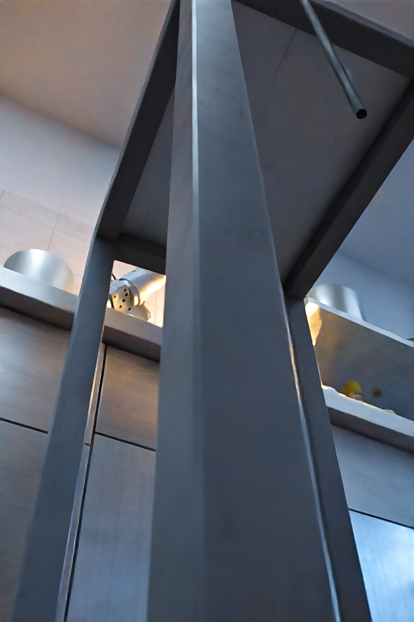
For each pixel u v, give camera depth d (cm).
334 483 59.3
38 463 65.9
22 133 237.6
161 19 231.3
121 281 134.7
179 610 11.1
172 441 14.7
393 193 284.1
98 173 245.2
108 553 62.8
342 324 198.7
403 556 83.9
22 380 72.5
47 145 240.6
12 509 61.0
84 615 57.3
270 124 66.9
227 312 16.7
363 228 297.4
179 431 14.3
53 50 238.8
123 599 60.3
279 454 13.6
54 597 41.7
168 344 18.0
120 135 263.2
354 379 217.3
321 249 75.0
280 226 76.1
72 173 235.6
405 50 58.9
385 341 204.3
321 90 64.3
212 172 22.4
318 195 73.1
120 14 230.0
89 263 69.1
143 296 136.9
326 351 207.3
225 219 20.3
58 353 78.2
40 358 76.2
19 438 66.9
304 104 65.4
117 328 82.6
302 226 76.1
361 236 300.6
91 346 59.9
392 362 211.4
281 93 64.5
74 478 48.8
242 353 15.7
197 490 12.2
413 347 206.4
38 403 71.3
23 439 67.1
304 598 11.3
